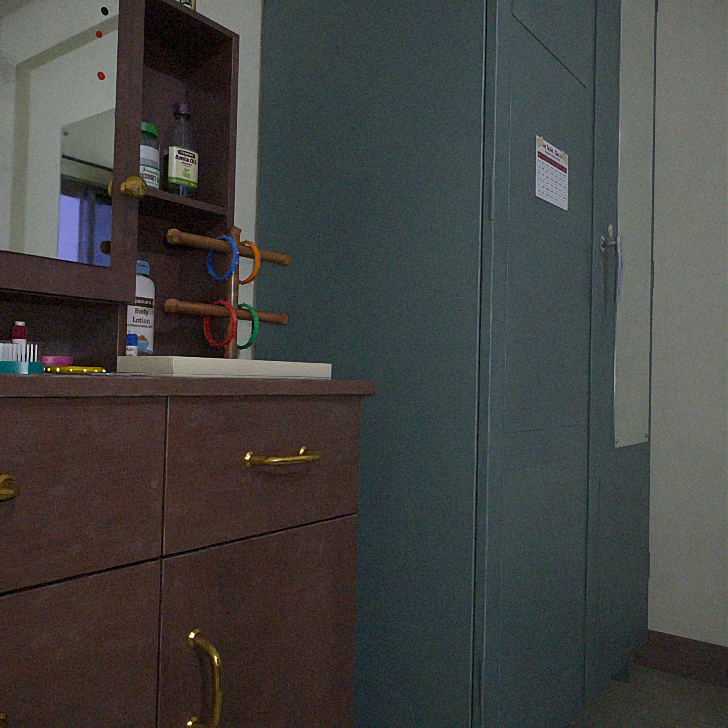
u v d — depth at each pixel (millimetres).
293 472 895
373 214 1228
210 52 1208
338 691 971
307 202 1323
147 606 720
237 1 1382
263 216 1392
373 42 1241
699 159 1864
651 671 1863
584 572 1422
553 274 1277
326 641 949
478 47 1114
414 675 1145
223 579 802
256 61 1424
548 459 1269
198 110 1222
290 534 891
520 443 1172
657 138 1930
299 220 1334
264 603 855
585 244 1416
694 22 1883
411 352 1170
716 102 1844
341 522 974
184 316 1225
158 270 1203
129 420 701
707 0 1865
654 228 1927
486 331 1089
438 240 1146
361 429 1228
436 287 1145
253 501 839
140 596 713
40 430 628
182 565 755
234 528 815
